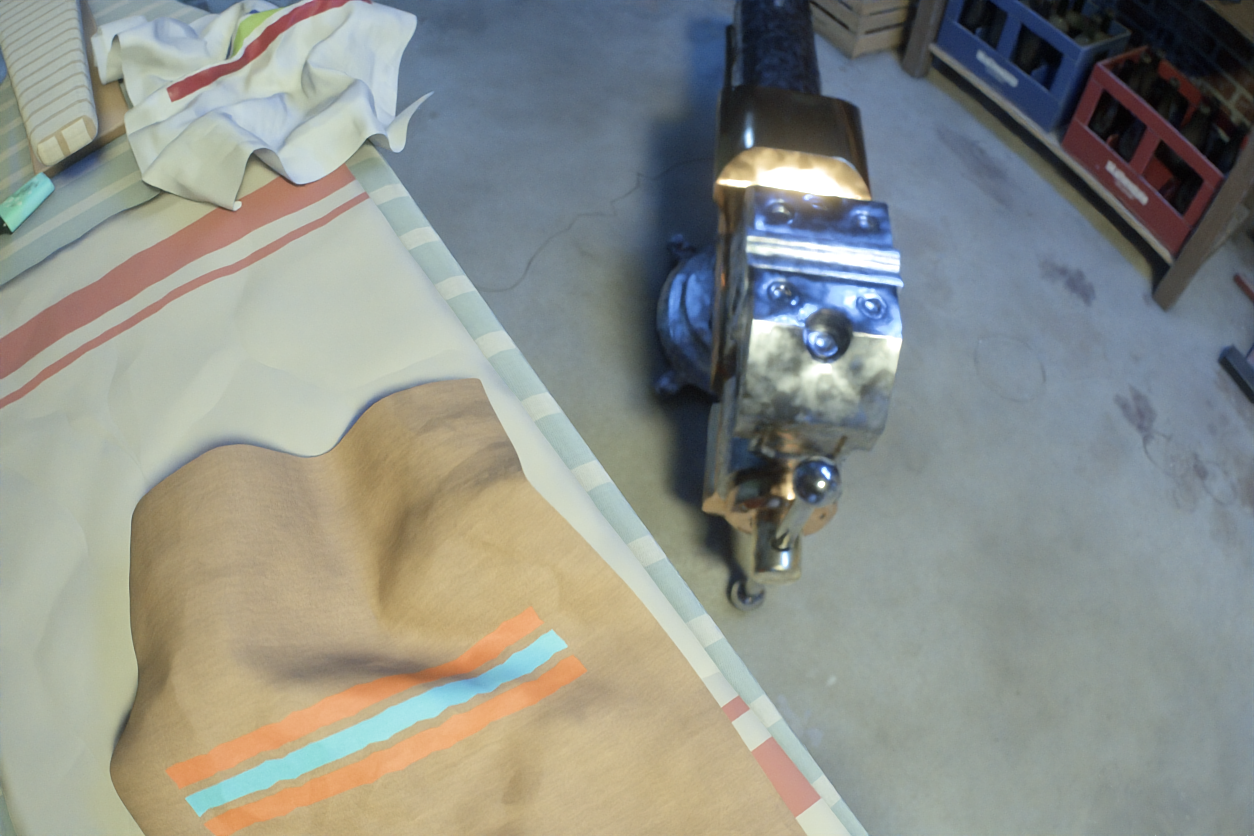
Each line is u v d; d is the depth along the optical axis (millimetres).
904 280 1646
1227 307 1653
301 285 457
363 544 369
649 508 1381
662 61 2021
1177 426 1468
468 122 1885
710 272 1502
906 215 1747
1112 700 1179
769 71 1390
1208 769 1087
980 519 1367
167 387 416
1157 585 1286
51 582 358
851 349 903
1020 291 1643
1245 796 1045
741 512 1075
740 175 1204
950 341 1567
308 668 313
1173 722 1144
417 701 312
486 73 1990
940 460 1428
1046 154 1899
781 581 1070
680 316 1508
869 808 1116
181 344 434
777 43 1413
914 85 2016
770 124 1220
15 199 490
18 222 490
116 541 370
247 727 291
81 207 503
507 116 1895
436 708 314
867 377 912
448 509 343
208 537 323
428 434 369
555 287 1621
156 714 288
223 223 479
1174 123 1693
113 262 470
